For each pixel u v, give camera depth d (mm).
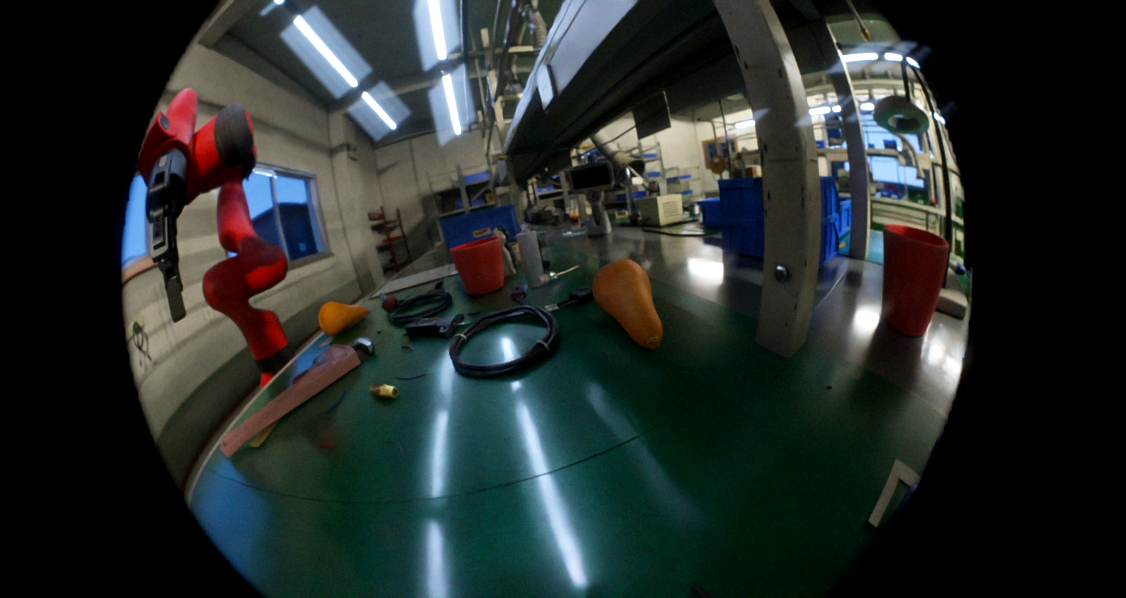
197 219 621
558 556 74
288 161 1794
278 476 94
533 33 889
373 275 3407
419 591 51
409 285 697
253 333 327
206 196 694
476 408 188
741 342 189
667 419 141
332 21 1149
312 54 1418
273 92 1286
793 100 95
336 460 128
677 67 526
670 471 105
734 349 184
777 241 145
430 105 4086
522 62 3210
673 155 6532
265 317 361
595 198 891
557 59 395
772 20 78
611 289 257
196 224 615
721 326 221
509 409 182
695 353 196
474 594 54
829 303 184
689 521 75
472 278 466
